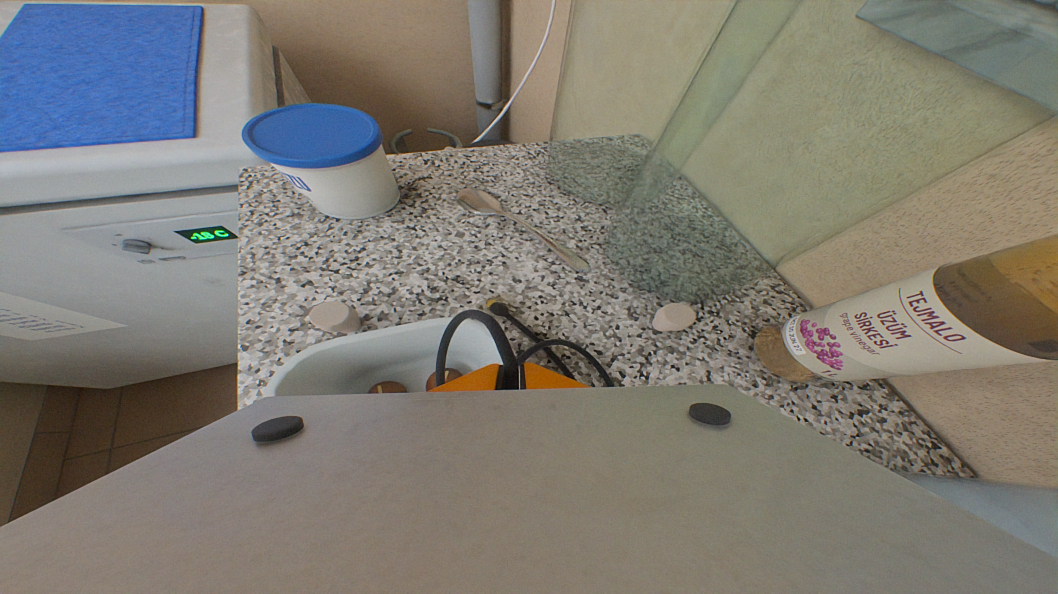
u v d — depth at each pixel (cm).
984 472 24.6
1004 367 21.7
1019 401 21.7
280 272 27.6
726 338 28.4
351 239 30.2
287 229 30.0
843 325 20.1
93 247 44.2
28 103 36.5
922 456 24.6
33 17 46.2
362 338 19.7
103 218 40.5
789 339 23.9
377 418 5.0
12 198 34.9
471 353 23.8
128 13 49.4
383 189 29.8
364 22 68.5
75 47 43.2
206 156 36.3
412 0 67.2
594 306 28.8
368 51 73.6
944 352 16.3
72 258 45.0
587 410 5.3
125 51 43.9
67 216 39.0
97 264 47.2
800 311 30.8
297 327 25.2
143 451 88.0
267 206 31.3
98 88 39.2
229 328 76.3
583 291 29.6
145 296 57.0
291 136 24.8
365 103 84.3
